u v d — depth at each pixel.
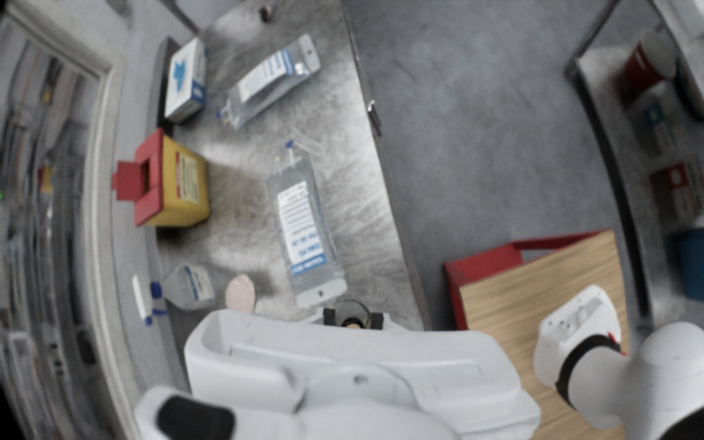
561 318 0.498
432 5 1.647
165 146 0.438
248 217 0.567
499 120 1.500
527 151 1.465
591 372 0.318
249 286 0.540
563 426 0.465
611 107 1.265
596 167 1.423
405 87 1.566
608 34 1.546
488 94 1.527
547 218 1.406
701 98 0.571
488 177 1.459
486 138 1.490
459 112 1.522
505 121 1.497
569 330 0.439
